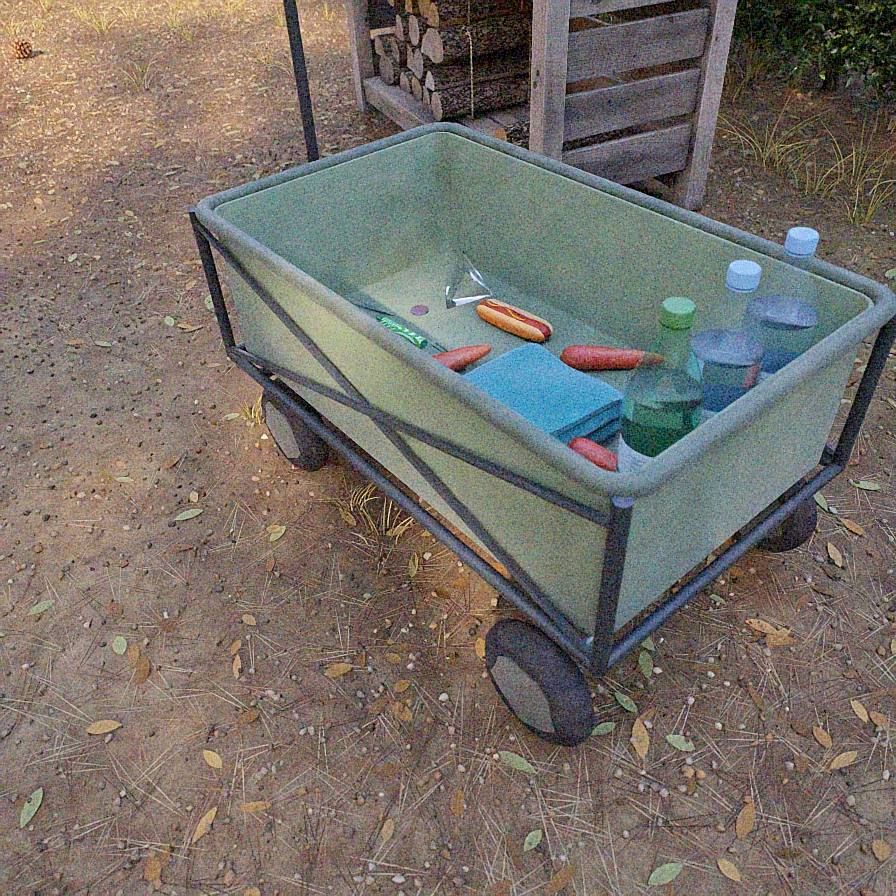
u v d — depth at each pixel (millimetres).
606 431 1103
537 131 1880
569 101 1872
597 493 724
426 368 859
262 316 1223
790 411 916
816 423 998
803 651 1147
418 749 1056
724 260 1081
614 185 1189
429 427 961
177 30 3946
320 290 988
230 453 1522
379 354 976
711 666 1131
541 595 908
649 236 1162
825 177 2294
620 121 1968
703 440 751
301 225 1324
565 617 913
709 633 1176
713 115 2059
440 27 2326
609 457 1018
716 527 945
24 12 4367
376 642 1187
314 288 994
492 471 833
